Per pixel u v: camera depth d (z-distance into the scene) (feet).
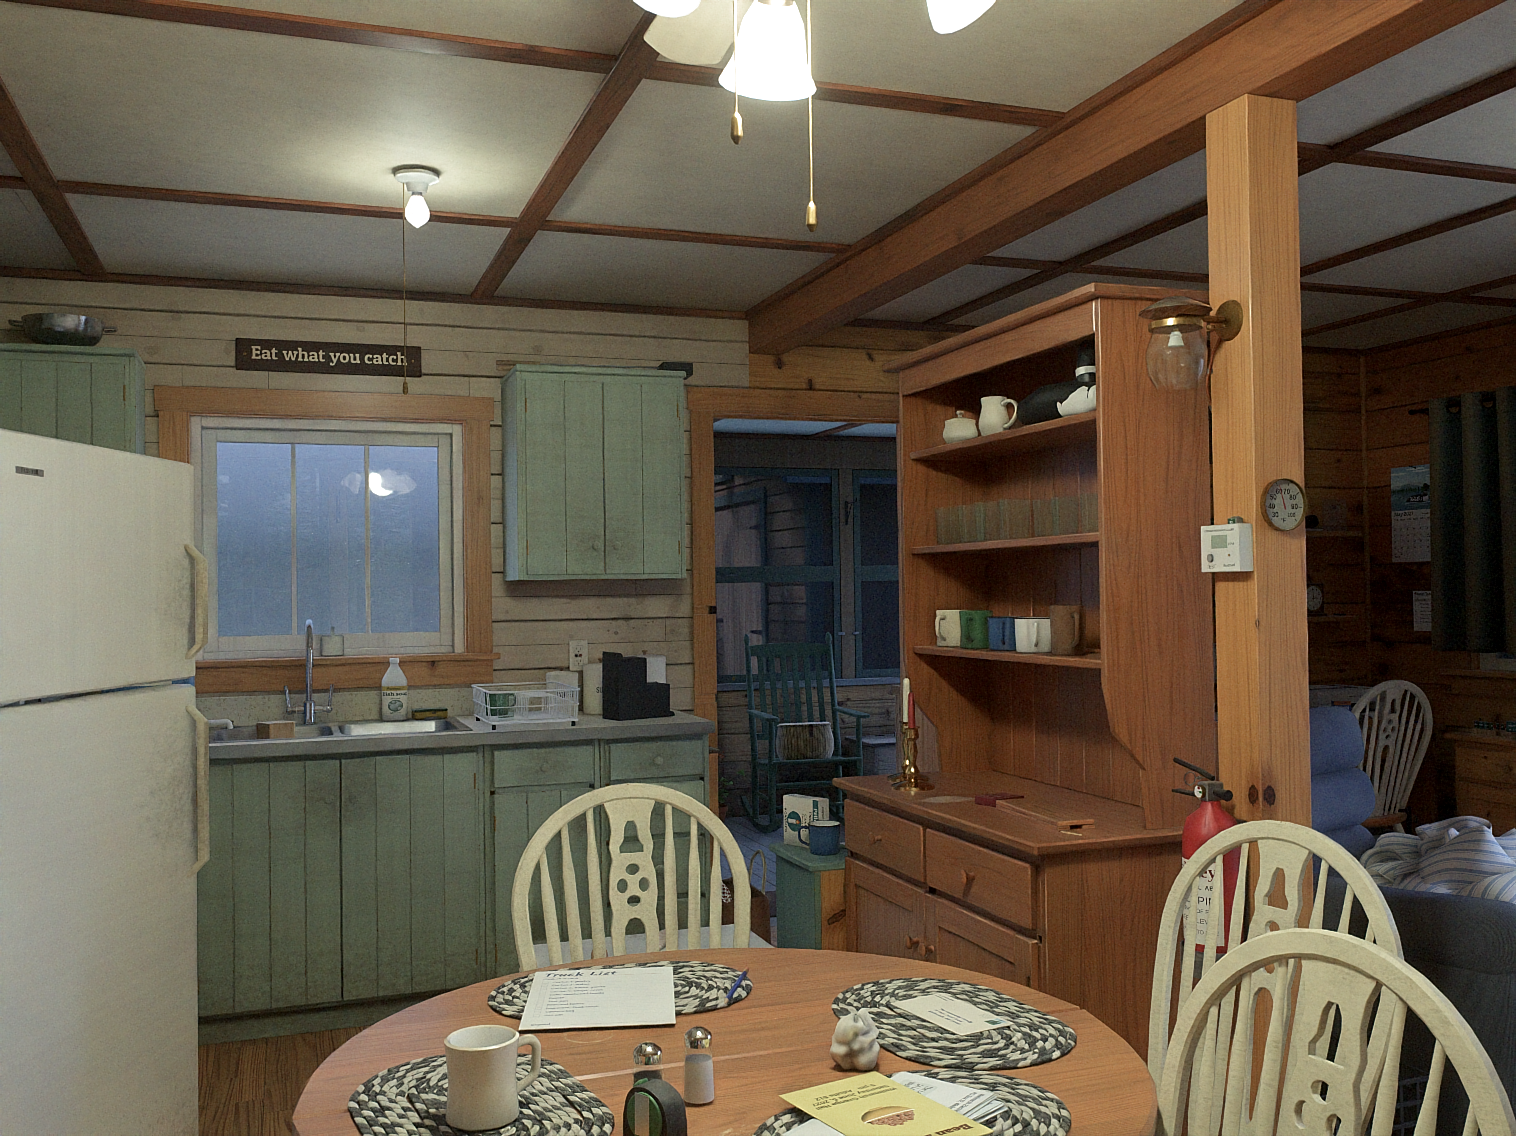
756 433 26.224
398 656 15.414
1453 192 12.212
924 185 11.783
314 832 13.353
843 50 8.801
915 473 11.499
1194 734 8.872
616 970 6.908
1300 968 8.237
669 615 16.633
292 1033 13.458
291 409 15.104
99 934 8.316
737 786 26.036
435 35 8.419
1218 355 8.499
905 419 11.477
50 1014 7.803
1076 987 8.447
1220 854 7.114
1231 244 8.375
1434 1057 4.200
